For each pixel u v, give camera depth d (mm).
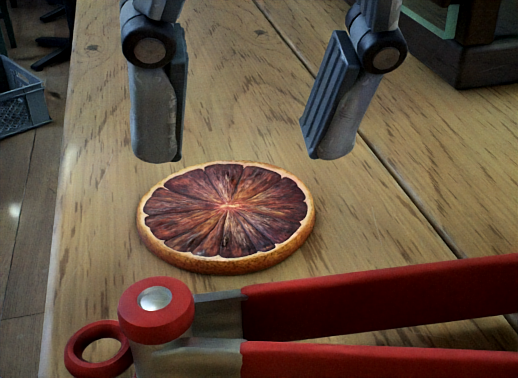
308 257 178
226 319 137
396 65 145
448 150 232
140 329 116
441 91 280
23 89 2133
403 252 180
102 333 132
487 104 267
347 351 116
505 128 248
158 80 134
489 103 268
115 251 181
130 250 181
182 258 172
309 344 118
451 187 210
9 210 1781
